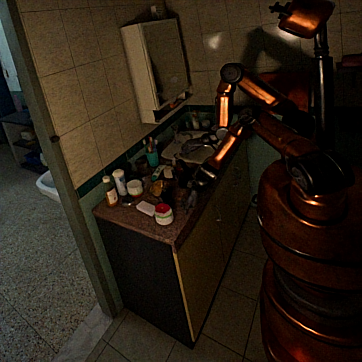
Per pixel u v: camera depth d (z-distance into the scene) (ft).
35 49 3.466
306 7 2.090
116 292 4.507
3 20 3.366
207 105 6.478
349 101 4.596
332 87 2.300
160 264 3.498
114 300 4.456
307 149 2.203
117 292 4.529
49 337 4.328
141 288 4.036
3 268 6.106
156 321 4.110
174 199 3.959
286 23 2.227
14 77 12.076
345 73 4.507
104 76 4.502
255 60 5.433
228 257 4.968
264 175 2.947
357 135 4.672
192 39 6.168
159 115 5.411
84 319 4.547
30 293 5.291
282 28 2.304
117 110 4.734
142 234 3.520
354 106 4.569
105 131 4.466
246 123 3.001
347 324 2.507
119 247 4.014
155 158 5.026
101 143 4.377
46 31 3.612
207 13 5.744
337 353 2.471
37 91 3.494
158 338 3.998
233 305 4.263
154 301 3.930
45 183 5.413
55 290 5.266
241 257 5.159
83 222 4.012
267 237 2.747
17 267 6.068
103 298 4.367
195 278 3.714
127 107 4.965
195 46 6.179
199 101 6.582
